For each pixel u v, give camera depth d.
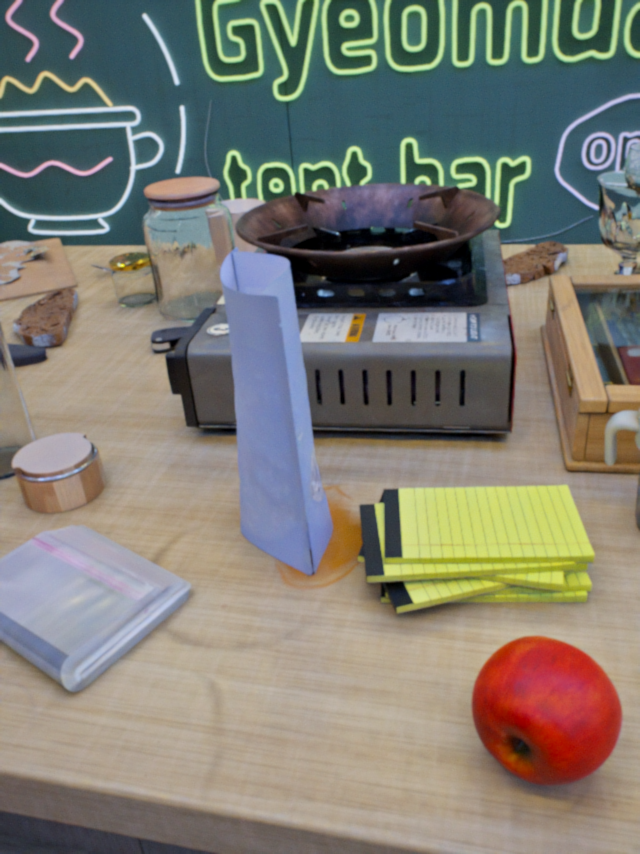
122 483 0.627
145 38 1.738
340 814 0.360
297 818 0.360
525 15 1.534
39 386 0.805
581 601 0.469
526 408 0.689
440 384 0.622
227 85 1.749
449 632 0.456
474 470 0.607
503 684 0.349
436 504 0.516
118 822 0.393
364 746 0.391
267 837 0.368
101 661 0.445
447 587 0.467
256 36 1.681
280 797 0.370
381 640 0.455
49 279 1.121
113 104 1.832
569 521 0.490
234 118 1.783
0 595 0.489
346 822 0.356
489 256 0.802
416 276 0.779
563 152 1.657
